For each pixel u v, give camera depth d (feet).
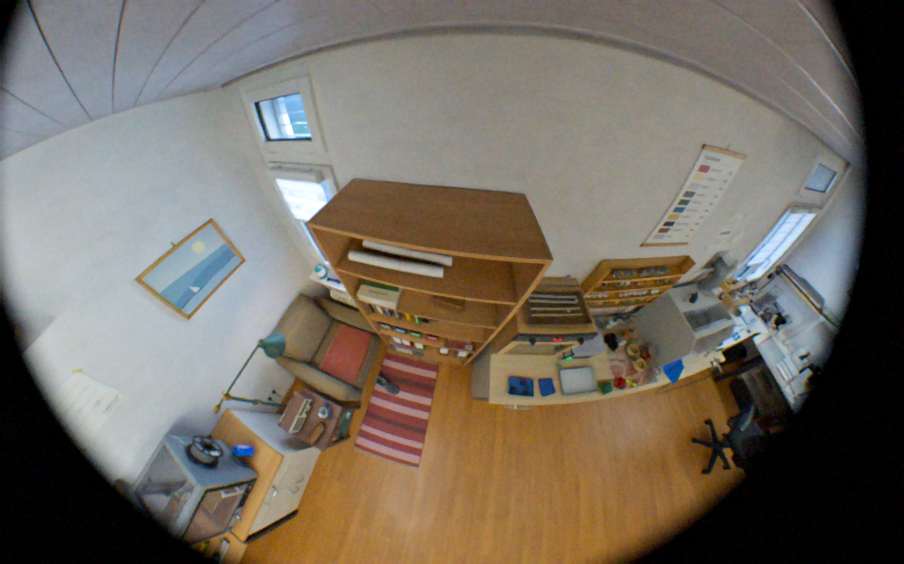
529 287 1.557
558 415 2.784
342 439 2.390
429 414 3.399
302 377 3.048
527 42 1.432
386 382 4.092
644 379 1.703
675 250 2.019
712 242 1.666
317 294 5.500
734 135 0.931
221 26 0.610
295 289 4.568
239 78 2.292
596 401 2.740
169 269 1.626
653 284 2.343
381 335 3.991
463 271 2.215
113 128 0.884
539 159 1.976
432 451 2.490
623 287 2.531
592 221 2.197
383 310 3.313
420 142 2.218
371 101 2.084
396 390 3.940
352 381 3.417
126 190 1.114
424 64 1.756
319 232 1.985
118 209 0.989
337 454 2.214
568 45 1.338
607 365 2.322
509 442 2.471
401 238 1.634
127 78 0.495
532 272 1.561
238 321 2.721
